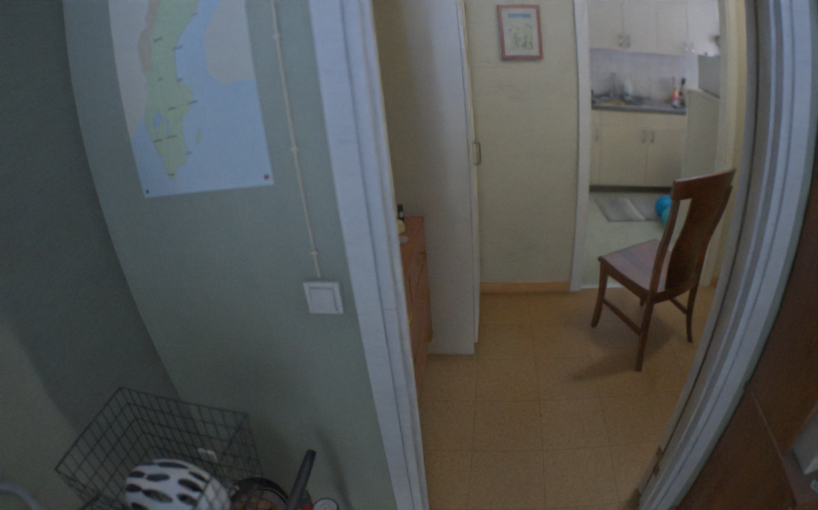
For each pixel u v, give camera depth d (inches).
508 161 94.76
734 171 61.06
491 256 106.23
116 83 31.78
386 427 44.69
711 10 123.77
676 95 138.20
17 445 24.40
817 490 20.50
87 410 34.36
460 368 87.47
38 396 28.28
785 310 29.44
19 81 25.51
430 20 62.29
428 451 69.69
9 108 24.99
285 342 41.85
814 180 24.24
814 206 24.59
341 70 28.70
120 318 41.07
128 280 42.34
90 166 36.34
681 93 149.14
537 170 94.49
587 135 88.18
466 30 80.53
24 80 26.09
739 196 32.69
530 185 96.39
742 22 66.73
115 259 40.70
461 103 67.90
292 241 36.32
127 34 29.44
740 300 32.73
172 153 34.21
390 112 70.49
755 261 30.07
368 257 35.27
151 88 31.61
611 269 82.50
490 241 104.45
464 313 86.33
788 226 27.03
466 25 82.37
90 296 36.74
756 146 28.49
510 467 64.35
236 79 30.42
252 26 28.32
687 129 105.83
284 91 30.17
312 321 39.97
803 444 23.96
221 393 47.94
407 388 42.83
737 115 77.59
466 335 88.75
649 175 152.96
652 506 47.71
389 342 39.55
